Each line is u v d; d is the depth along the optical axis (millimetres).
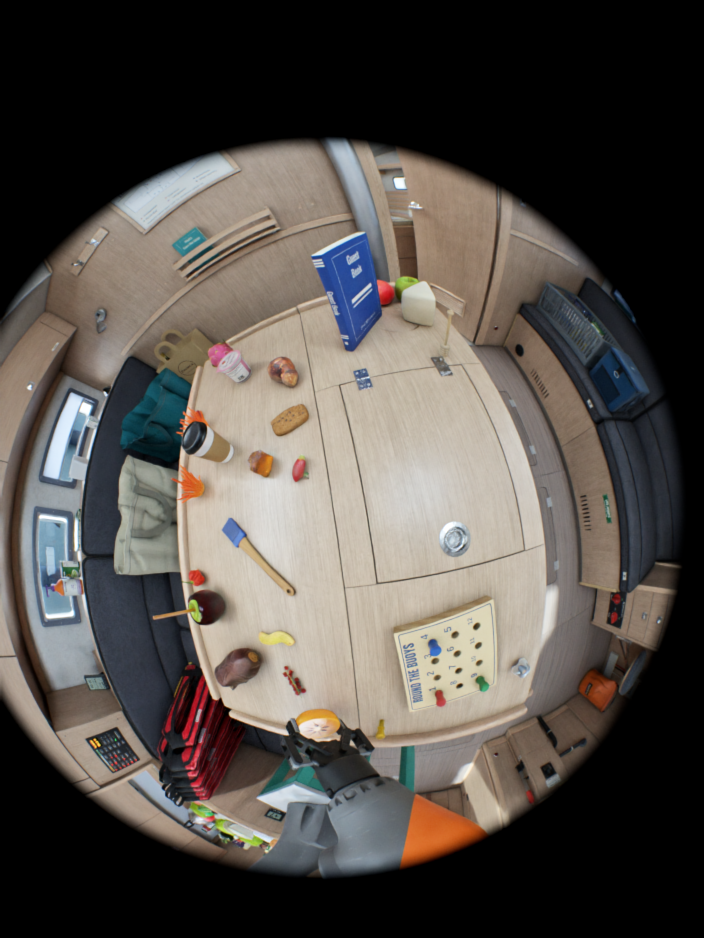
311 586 325
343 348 366
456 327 902
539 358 532
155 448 715
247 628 353
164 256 238
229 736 465
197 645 372
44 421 383
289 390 391
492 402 258
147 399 627
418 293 237
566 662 404
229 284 515
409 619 269
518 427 776
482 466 260
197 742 318
